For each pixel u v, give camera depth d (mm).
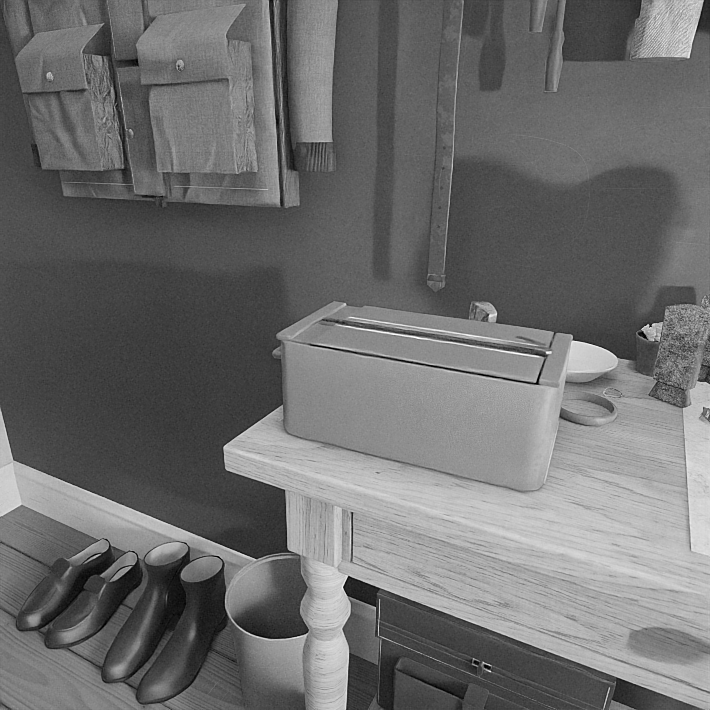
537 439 450
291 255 966
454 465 487
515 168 758
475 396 457
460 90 757
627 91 672
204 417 1200
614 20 655
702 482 487
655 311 737
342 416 518
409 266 874
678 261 706
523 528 429
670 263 711
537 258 784
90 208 1151
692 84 641
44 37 907
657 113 666
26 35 968
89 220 1164
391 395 489
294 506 576
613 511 450
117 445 1376
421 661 826
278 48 773
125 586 1331
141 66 797
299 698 1009
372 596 1147
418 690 807
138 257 1134
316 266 951
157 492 1364
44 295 1315
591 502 460
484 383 450
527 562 423
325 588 607
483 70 736
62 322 1317
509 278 810
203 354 1140
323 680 656
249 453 524
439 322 561
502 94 736
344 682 677
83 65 844
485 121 756
